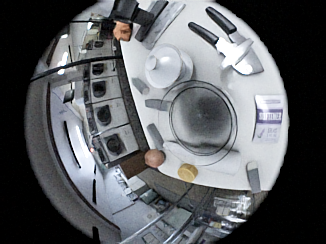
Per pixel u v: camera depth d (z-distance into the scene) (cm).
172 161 29.6
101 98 166.6
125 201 319.0
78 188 135.3
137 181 416.8
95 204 153.1
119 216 198.8
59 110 185.9
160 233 106.2
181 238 73.8
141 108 34.9
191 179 20.8
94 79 158.4
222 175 14.8
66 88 282.8
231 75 9.4
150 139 36.4
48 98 94.0
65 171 109.7
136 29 20.2
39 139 52.6
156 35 16.1
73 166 188.0
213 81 12.9
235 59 5.9
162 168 36.5
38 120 56.5
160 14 10.7
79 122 558.0
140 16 10.4
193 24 7.9
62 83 130.5
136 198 298.9
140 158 207.9
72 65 36.2
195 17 7.0
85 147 525.8
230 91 10.8
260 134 6.5
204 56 11.8
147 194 300.6
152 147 37.2
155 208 220.9
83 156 378.8
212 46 9.3
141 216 207.6
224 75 10.5
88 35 188.7
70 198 69.5
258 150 7.1
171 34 14.0
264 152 5.8
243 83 8.0
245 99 8.6
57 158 98.2
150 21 13.3
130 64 32.6
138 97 34.4
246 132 9.6
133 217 200.7
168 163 31.8
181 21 9.8
